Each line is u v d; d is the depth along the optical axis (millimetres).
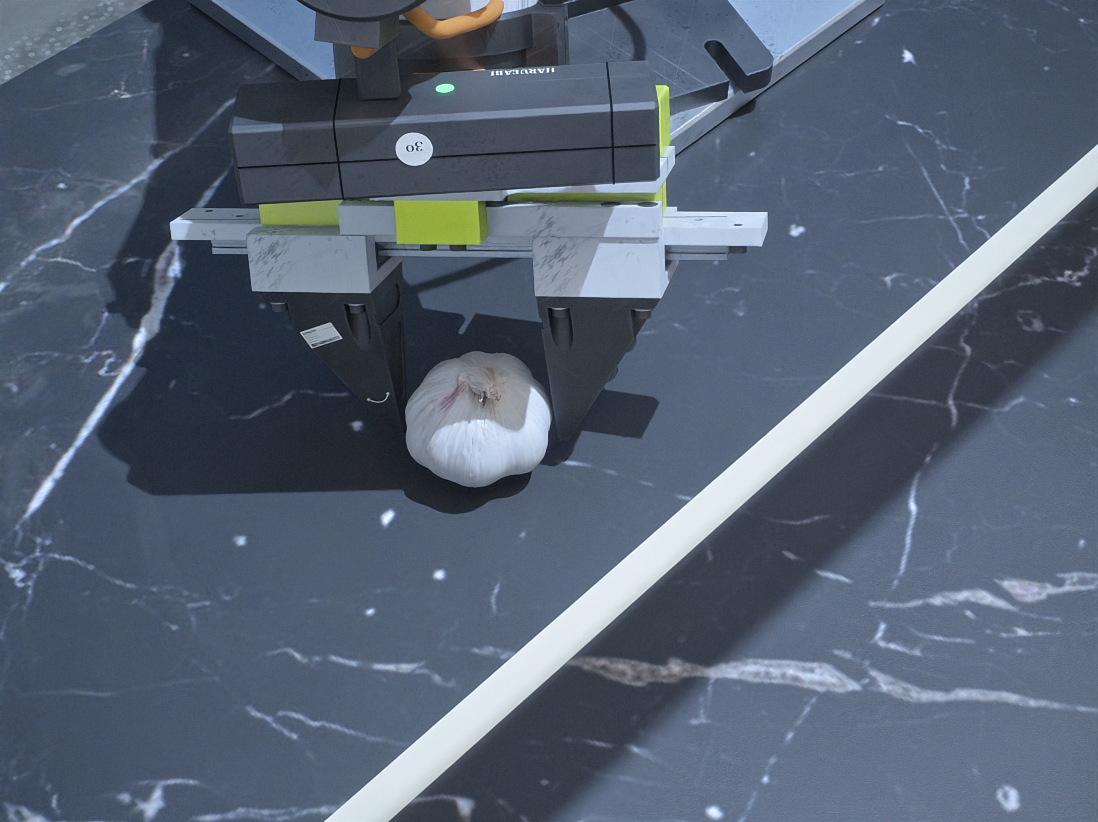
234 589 611
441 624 603
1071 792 567
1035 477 645
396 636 600
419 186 527
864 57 791
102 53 786
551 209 578
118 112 762
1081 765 573
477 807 561
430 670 592
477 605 608
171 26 798
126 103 766
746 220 587
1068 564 622
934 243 719
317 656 594
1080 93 778
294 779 566
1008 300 700
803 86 778
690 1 776
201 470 642
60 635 598
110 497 634
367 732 577
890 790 566
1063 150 755
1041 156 752
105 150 747
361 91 521
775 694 588
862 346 684
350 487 639
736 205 731
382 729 578
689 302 697
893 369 677
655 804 562
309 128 514
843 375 674
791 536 628
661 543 625
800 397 668
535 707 583
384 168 523
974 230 724
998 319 694
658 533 627
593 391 617
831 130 761
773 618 606
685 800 563
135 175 738
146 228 719
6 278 700
